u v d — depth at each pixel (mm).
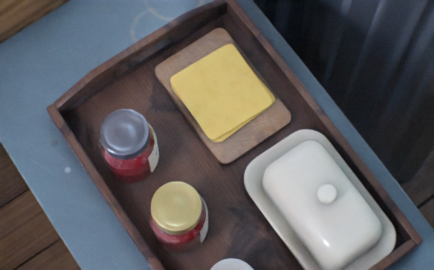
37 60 1128
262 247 1037
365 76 1478
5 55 1131
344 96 1576
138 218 1049
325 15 1336
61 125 1062
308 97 1075
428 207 1940
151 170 1044
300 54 1486
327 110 1104
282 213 1031
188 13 1093
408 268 1033
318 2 1308
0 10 1073
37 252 1905
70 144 1054
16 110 1104
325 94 1111
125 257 1038
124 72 1104
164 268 1003
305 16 1362
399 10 1250
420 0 1208
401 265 1034
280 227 1031
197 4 1156
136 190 1061
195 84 1091
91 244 1044
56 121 1064
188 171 1070
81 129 1089
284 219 1037
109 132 985
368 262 1017
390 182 1071
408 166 1814
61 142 1089
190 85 1091
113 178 1066
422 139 1665
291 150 1024
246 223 1047
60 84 1116
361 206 992
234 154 1068
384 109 1577
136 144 980
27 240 1914
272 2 1364
